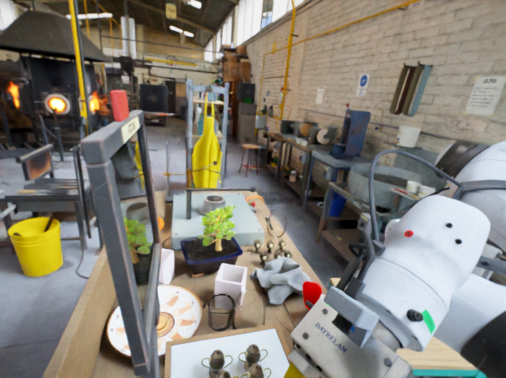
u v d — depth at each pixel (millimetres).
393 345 250
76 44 1750
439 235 276
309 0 4544
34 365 1391
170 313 741
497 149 465
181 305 761
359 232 2873
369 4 3202
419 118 2540
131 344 209
